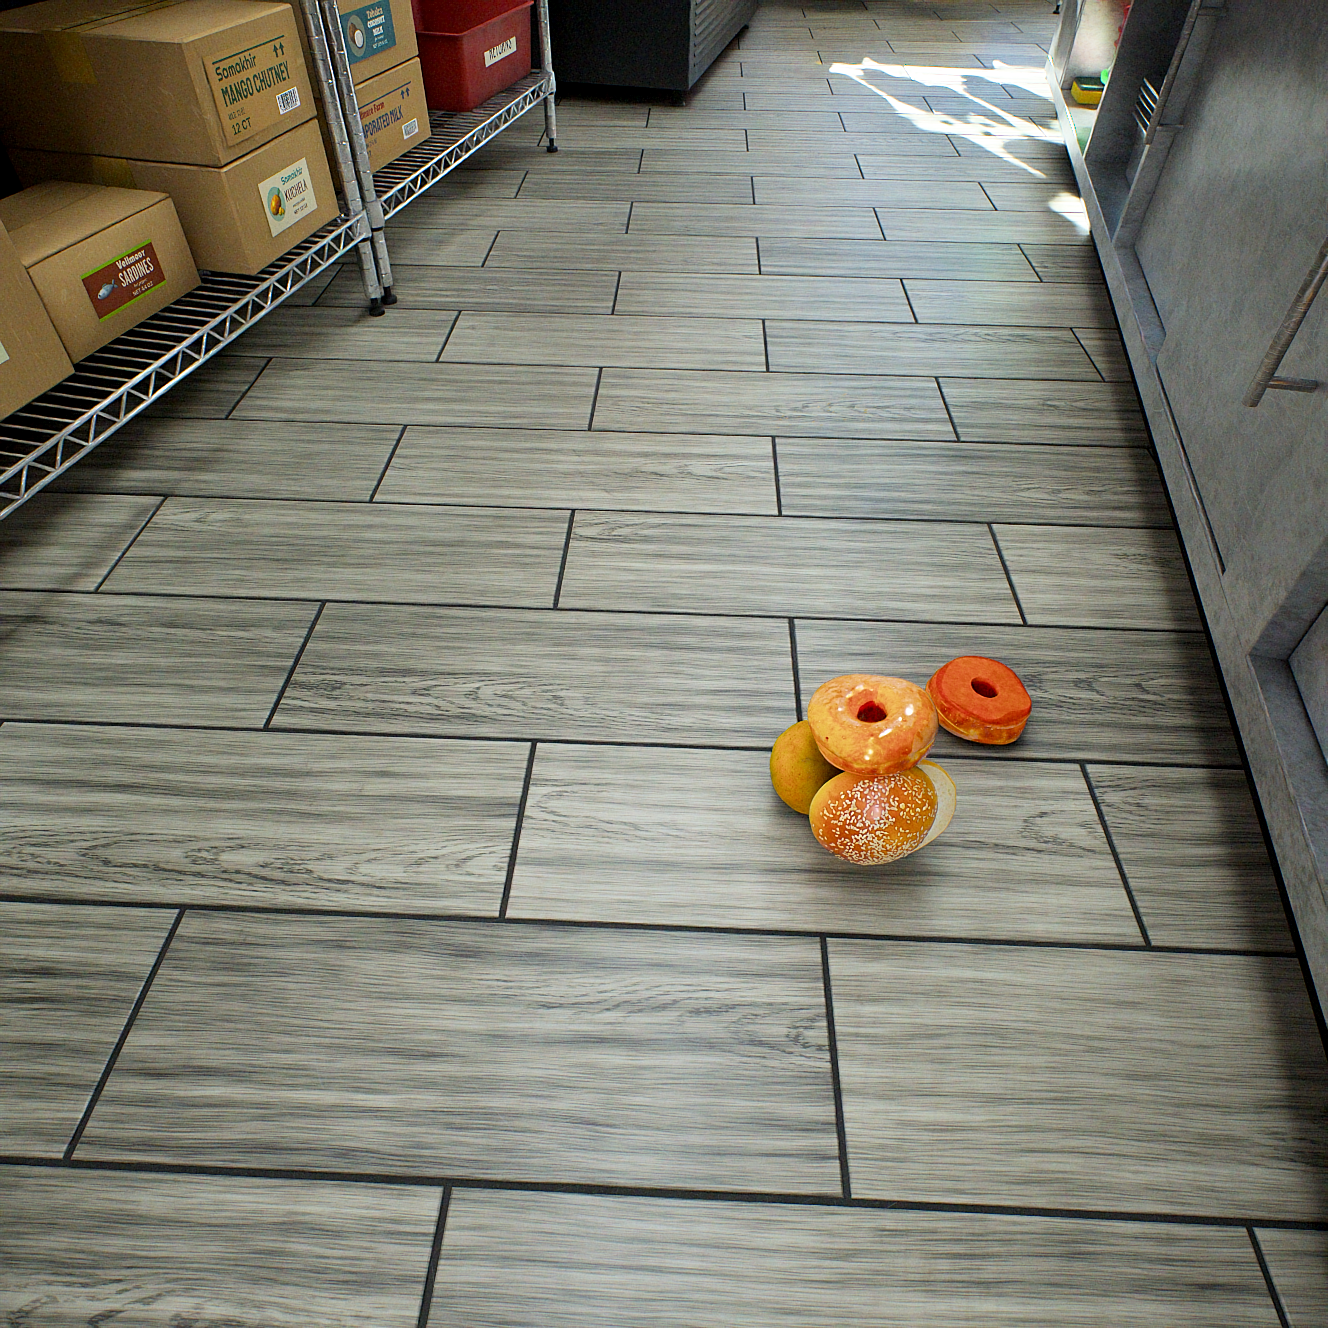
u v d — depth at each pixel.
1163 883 0.724
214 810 0.765
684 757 0.811
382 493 1.101
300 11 1.249
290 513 1.070
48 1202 0.555
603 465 1.151
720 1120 0.593
